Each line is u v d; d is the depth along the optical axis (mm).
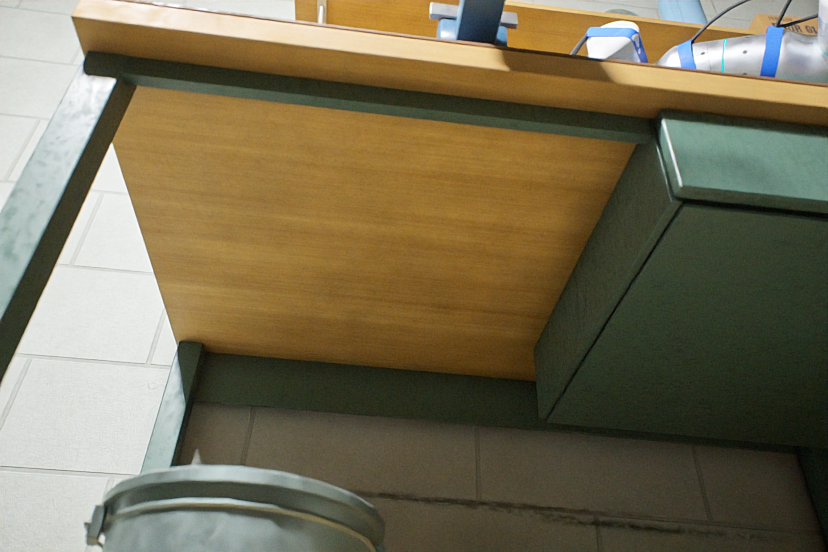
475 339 1169
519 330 1141
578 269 978
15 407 1166
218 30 715
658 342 900
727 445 1245
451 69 733
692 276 785
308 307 1110
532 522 1149
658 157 740
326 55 725
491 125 754
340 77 747
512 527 1140
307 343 1201
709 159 714
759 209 726
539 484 1190
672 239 735
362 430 1211
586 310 926
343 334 1172
